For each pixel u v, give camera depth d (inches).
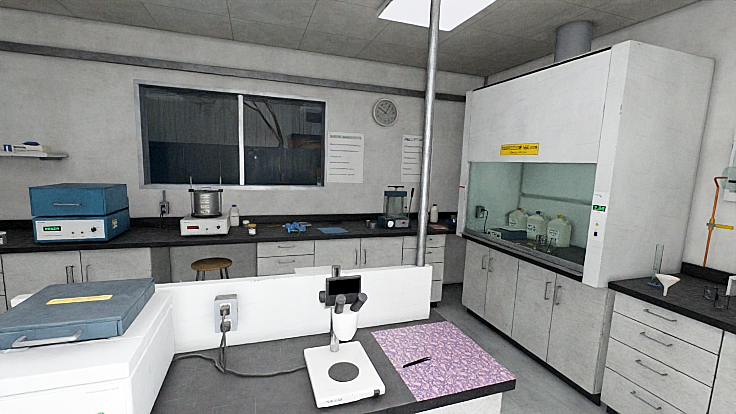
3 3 99.82
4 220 109.27
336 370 39.58
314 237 116.66
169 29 115.81
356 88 141.17
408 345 48.13
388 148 151.13
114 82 114.31
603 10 90.91
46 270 93.81
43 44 106.78
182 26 112.72
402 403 36.46
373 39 118.40
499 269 116.88
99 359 27.52
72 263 95.60
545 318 98.49
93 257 97.09
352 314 37.19
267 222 137.36
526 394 90.25
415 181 158.00
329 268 61.99
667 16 90.93
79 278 96.68
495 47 121.96
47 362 26.88
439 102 156.37
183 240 103.65
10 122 106.80
